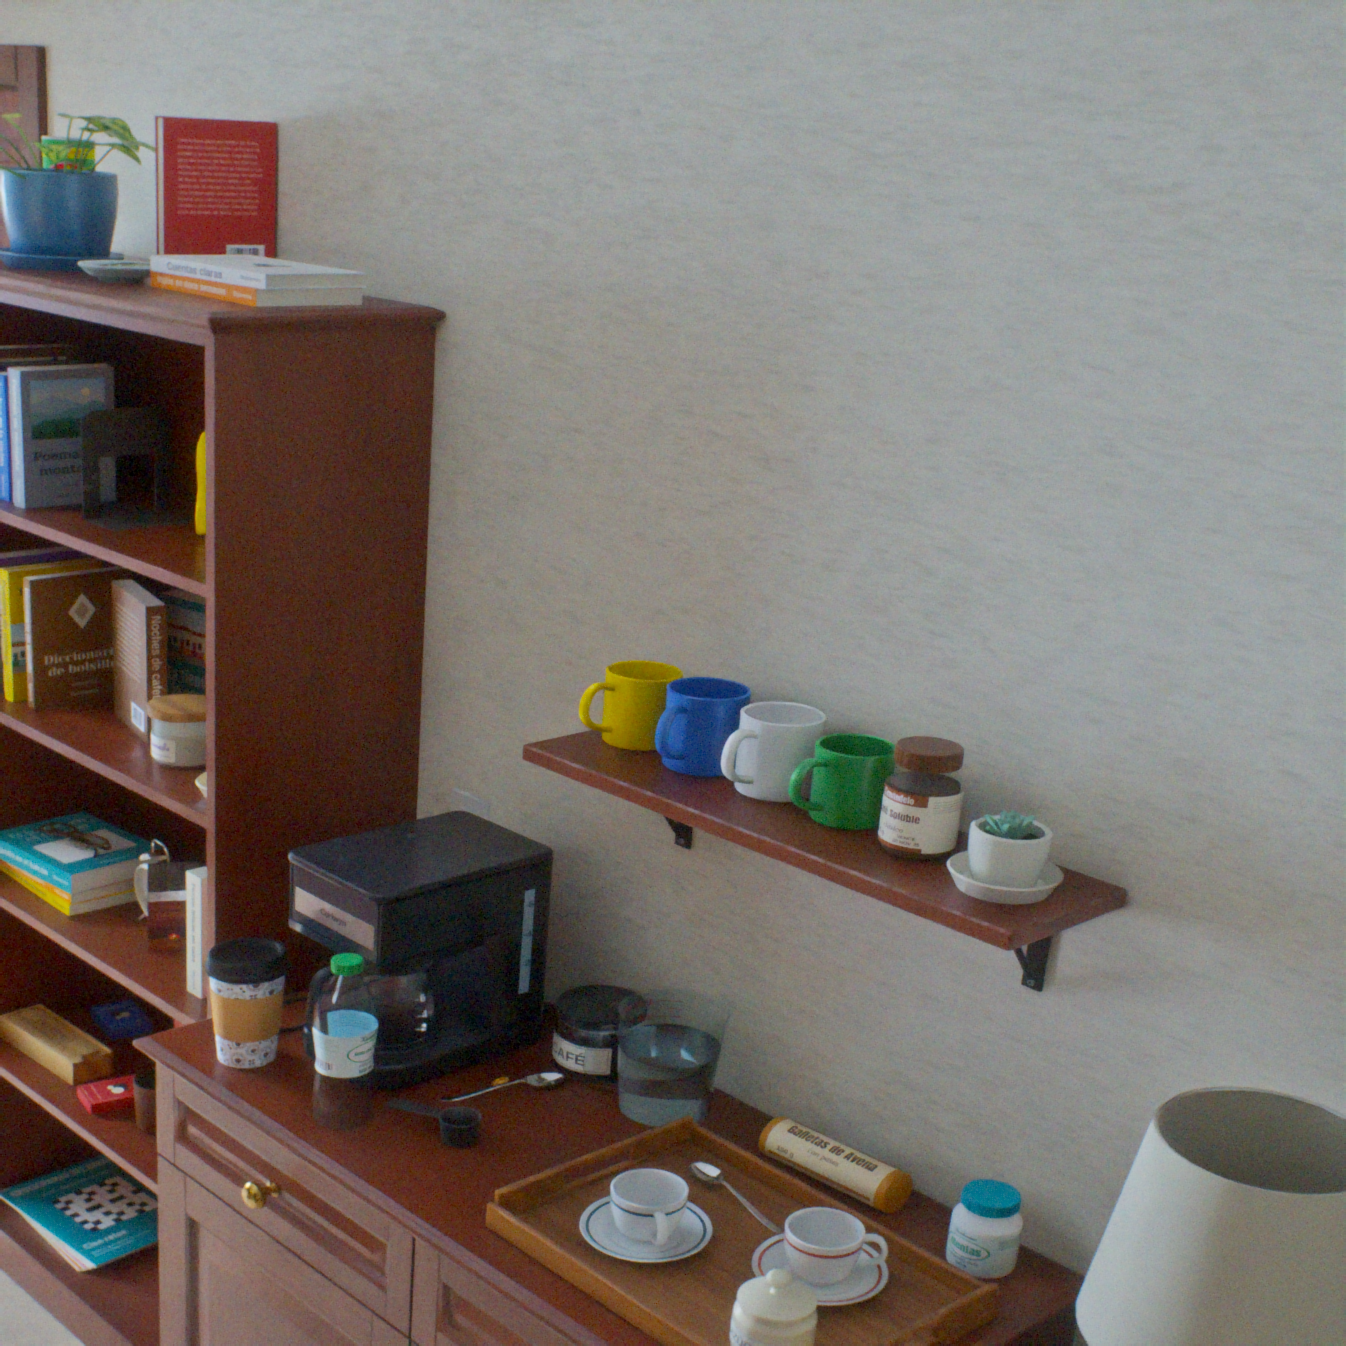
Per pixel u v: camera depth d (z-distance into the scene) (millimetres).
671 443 2045
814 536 1930
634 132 1992
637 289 2034
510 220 2152
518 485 2233
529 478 2217
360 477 2275
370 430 2263
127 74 2636
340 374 2210
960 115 1710
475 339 2235
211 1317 2267
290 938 2427
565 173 2075
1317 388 1528
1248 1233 1433
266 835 2350
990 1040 1900
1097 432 1677
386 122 2269
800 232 1864
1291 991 1652
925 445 1810
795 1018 2087
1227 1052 1710
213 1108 2159
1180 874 1707
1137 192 1604
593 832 2263
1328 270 1502
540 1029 2253
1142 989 1760
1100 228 1635
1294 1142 1590
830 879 1770
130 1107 2808
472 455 2281
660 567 2094
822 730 1910
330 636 2319
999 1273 1848
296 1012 2307
